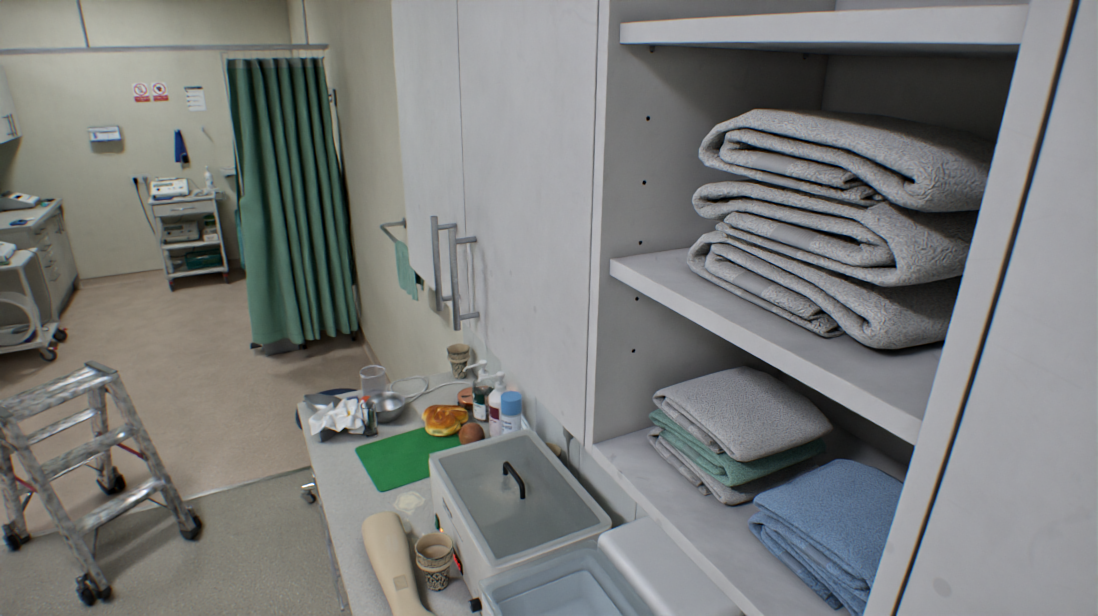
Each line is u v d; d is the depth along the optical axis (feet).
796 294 1.628
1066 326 0.900
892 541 1.250
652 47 1.908
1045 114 0.881
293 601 7.697
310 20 14.354
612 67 1.886
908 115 2.049
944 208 1.311
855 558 1.624
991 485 1.045
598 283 2.156
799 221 1.561
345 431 6.069
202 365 13.595
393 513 4.681
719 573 1.812
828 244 1.490
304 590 7.870
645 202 2.125
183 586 7.832
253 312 12.870
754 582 1.770
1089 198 0.845
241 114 11.450
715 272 1.867
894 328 1.408
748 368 2.466
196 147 18.265
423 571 4.201
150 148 17.692
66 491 9.472
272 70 11.332
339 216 12.982
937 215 1.434
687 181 2.178
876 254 1.401
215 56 17.654
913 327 1.433
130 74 16.809
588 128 2.034
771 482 2.129
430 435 6.024
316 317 13.430
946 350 1.082
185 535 8.585
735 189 1.732
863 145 1.370
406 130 4.051
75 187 17.117
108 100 16.775
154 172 17.960
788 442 2.053
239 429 11.284
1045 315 0.925
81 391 7.622
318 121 12.041
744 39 1.423
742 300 1.787
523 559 3.723
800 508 1.813
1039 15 0.856
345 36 10.863
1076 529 0.930
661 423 2.321
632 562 3.235
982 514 1.067
